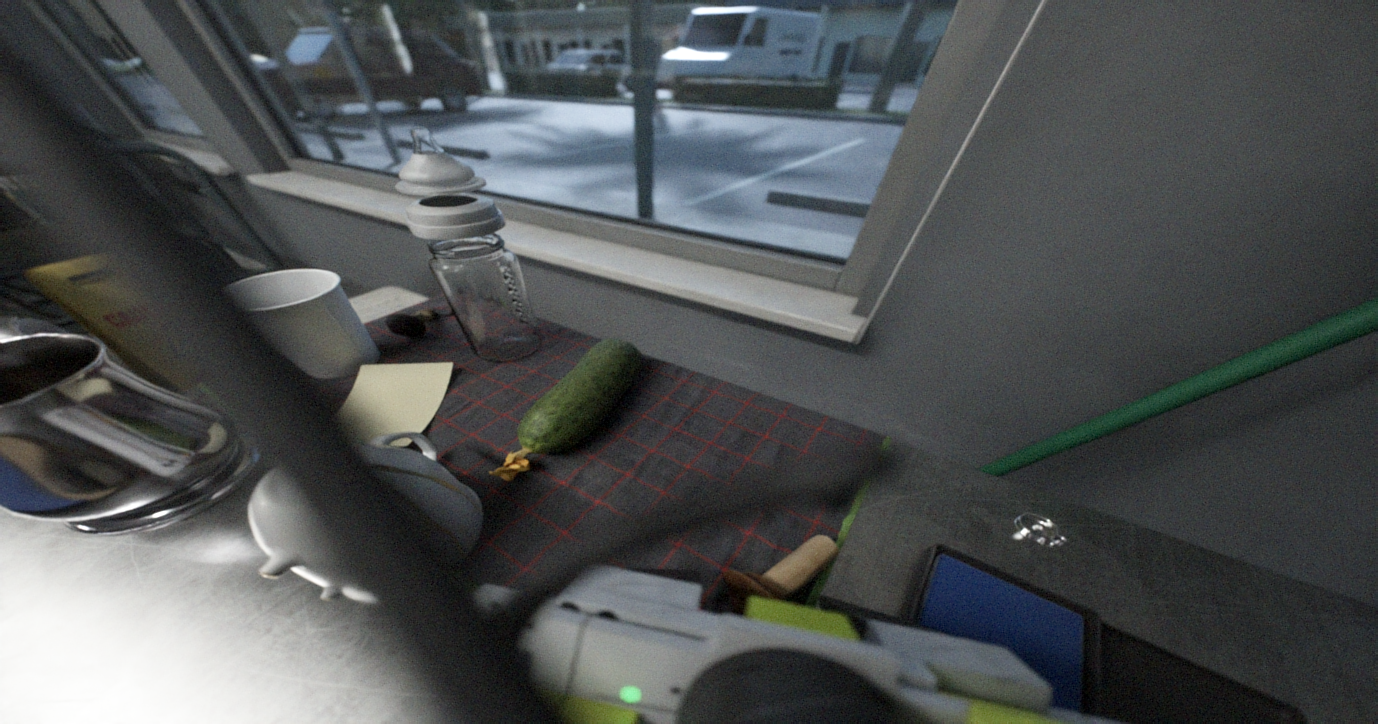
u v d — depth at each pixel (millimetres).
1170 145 377
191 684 185
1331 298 393
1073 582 225
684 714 102
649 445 300
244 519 250
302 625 204
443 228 270
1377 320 271
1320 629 207
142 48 1221
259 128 1328
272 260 1776
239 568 226
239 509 256
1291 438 365
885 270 585
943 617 198
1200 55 337
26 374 228
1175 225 411
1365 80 309
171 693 182
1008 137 427
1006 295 530
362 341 356
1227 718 176
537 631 140
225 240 2260
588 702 115
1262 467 373
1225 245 403
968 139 407
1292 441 362
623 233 871
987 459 724
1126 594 220
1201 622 209
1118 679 187
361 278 1631
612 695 115
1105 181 414
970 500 266
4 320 227
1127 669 190
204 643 197
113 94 1807
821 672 101
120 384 218
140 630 202
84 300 1190
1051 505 264
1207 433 449
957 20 433
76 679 186
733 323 801
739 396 342
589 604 129
